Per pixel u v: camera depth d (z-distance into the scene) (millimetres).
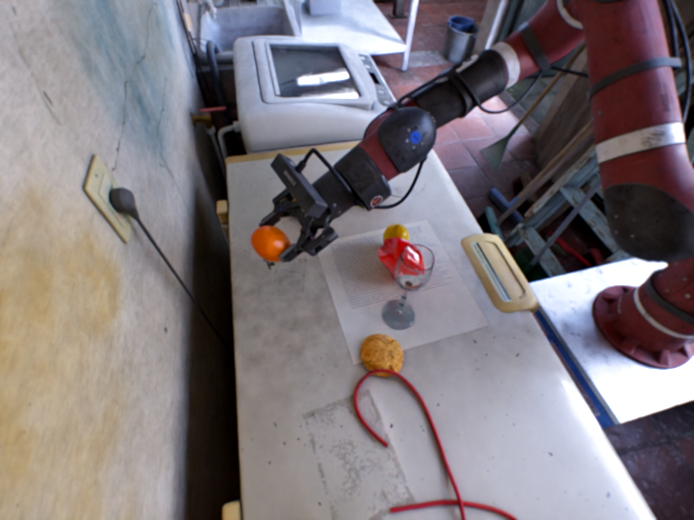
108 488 406
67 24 488
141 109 724
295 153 1038
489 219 1968
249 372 654
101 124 538
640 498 557
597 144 574
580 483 561
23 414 305
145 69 793
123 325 503
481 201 2218
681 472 1356
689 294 642
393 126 552
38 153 382
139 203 633
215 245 1239
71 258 409
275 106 1043
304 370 658
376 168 553
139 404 510
